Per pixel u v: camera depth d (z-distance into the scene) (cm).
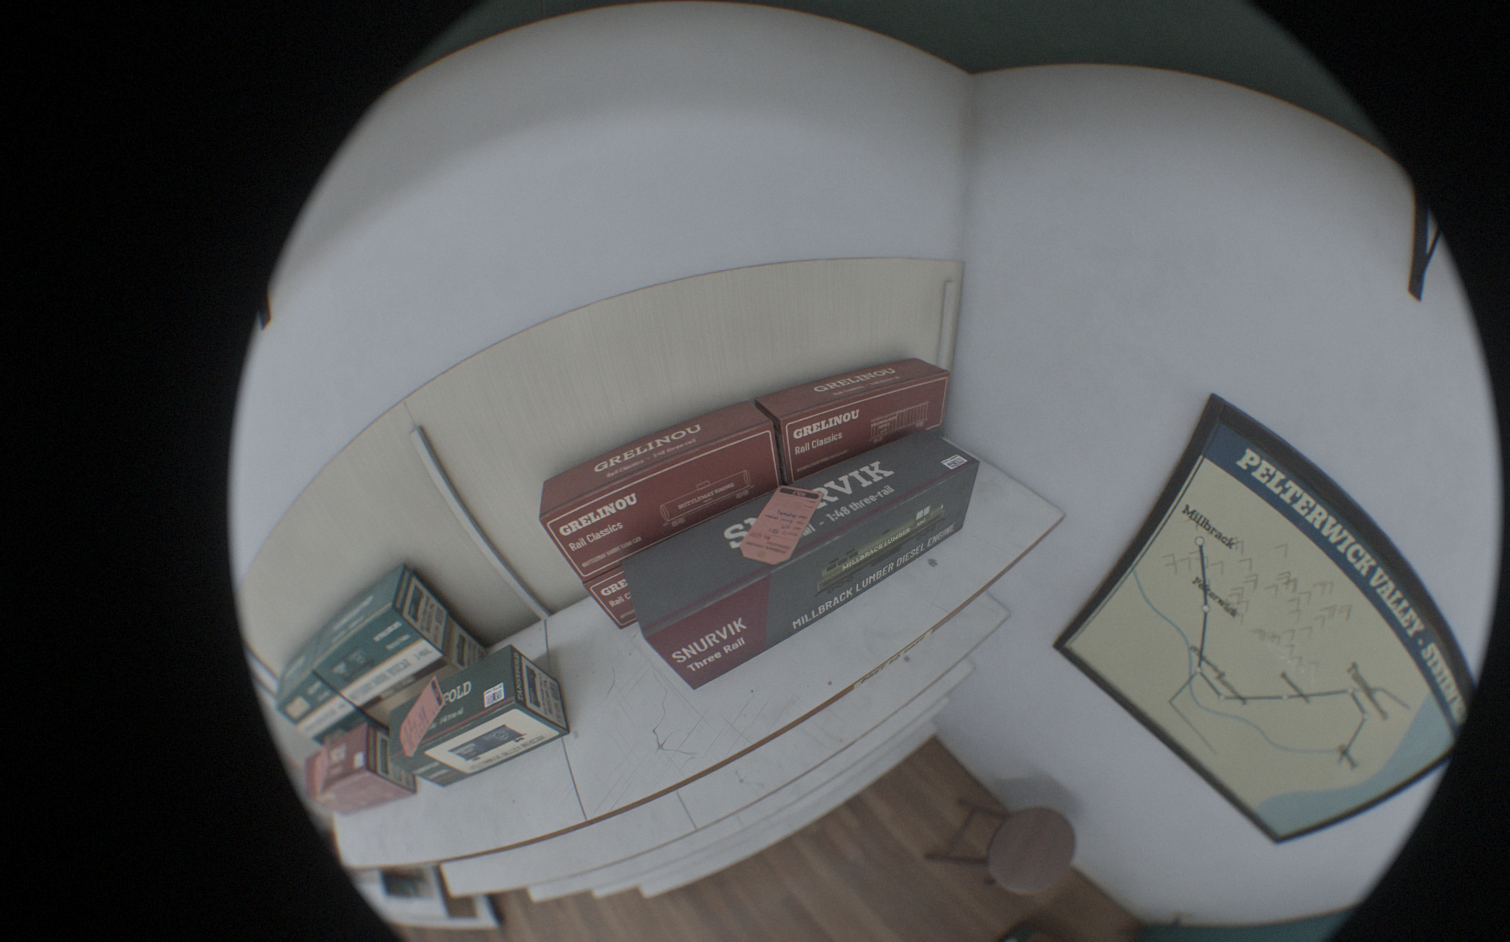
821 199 37.9
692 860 79.2
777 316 44.3
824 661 42.0
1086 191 33.4
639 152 21.4
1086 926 69.9
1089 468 56.2
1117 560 57.2
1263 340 23.8
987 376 66.7
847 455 53.2
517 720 23.3
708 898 91.4
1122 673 61.6
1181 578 45.7
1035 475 67.0
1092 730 74.7
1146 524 48.1
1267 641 31.9
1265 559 31.4
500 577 34.6
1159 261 31.3
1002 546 57.1
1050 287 47.4
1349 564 17.8
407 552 21.4
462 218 12.2
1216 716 41.5
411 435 17.8
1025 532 59.6
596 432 37.0
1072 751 83.9
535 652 37.0
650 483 35.7
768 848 118.1
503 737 22.3
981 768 141.8
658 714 34.5
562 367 30.0
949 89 32.3
